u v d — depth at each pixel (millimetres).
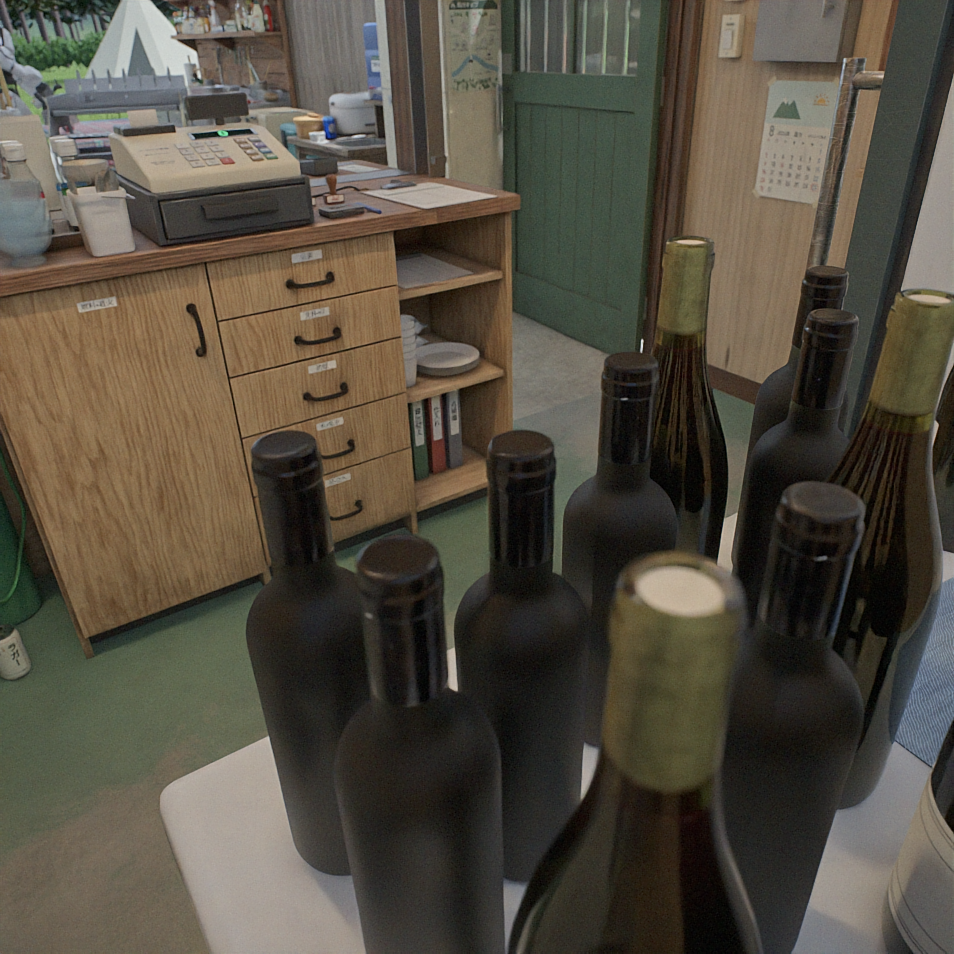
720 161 2738
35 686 1749
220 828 456
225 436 1769
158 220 1511
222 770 493
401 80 2174
